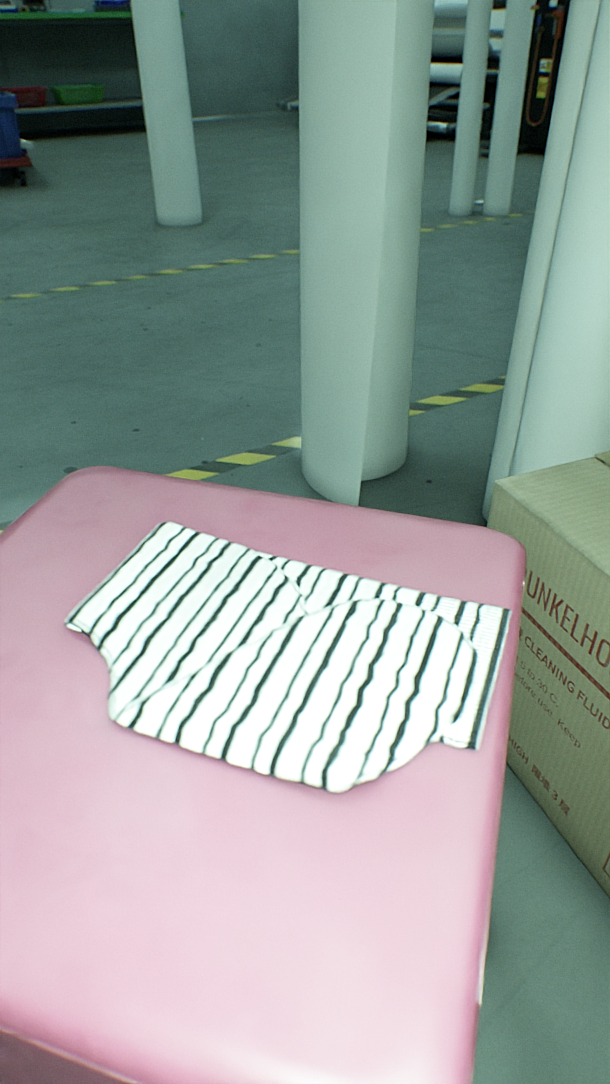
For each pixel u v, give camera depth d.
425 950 0.196
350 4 0.838
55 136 5.681
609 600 0.556
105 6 5.126
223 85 6.419
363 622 0.300
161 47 2.606
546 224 0.874
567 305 0.737
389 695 0.267
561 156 0.826
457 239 2.698
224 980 0.191
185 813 0.233
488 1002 0.590
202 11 6.035
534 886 0.668
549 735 0.682
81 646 0.298
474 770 0.243
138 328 1.952
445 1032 0.180
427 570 0.334
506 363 1.702
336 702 0.264
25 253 2.647
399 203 1.012
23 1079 0.210
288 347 1.814
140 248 2.676
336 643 0.290
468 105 2.800
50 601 0.321
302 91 0.957
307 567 0.335
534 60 4.137
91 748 0.255
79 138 5.542
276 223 2.979
